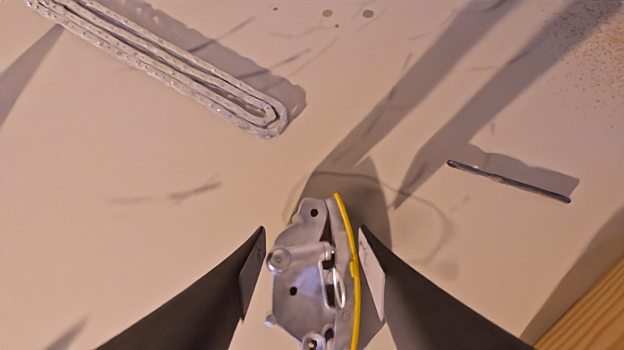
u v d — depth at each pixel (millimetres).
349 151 189
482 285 174
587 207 197
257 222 169
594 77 232
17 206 157
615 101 227
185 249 161
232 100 190
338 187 181
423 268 173
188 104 185
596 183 204
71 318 146
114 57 189
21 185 160
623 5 260
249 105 189
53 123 172
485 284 175
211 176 174
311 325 150
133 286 153
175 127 180
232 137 182
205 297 86
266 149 183
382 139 194
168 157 174
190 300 84
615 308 157
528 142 207
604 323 153
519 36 235
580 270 184
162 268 157
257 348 151
